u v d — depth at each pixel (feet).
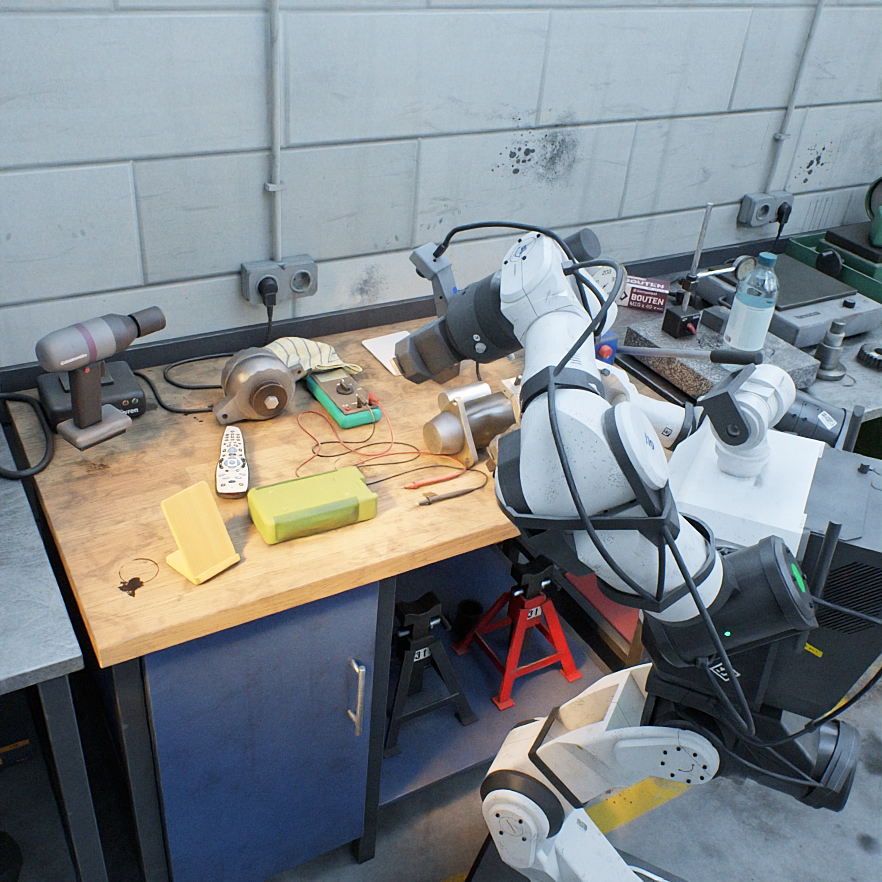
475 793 7.181
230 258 6.251
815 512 3.448
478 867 5.993
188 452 5.526
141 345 6.209
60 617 4.351
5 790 6.258
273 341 6.680
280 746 5.361
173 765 4.984
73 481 5.206
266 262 6.329
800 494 3.545
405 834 6.843
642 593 2.643
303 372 5.834
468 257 7.256
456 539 5.077
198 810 5.288
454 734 6.948
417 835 6.845
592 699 4.859
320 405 6.081
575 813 5.286
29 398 5.792
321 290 6.739
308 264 6.379
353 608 5.056
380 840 6.787
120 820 6.748
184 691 4.734
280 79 5.794
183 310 6.276
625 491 2.496
